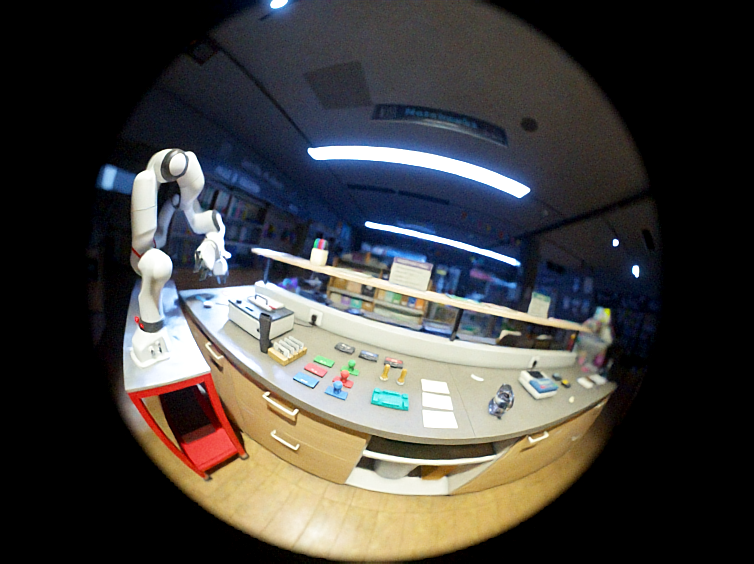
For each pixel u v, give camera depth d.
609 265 1.340
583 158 0.469
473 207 2.975
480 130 0.802
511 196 2.006
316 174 3.196
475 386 0.570
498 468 0.235
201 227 0.479
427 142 1.644
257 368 0.430
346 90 1.015
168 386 0.146
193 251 1.411
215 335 0.468
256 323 0.586
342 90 1.015
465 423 0.348
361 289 2.968
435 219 4.465
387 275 2.832
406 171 2.490
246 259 2.532
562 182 1.015
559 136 0.530
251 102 0.975
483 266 7.707
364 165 2.581
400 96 1.025
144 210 0.126
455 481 0.338
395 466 0.440
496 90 0.557
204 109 0.706
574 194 0.997
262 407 0.438
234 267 2.103
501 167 1.518
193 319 0.542
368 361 0.712
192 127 0.738
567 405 0.224
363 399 0.453
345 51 0.523
